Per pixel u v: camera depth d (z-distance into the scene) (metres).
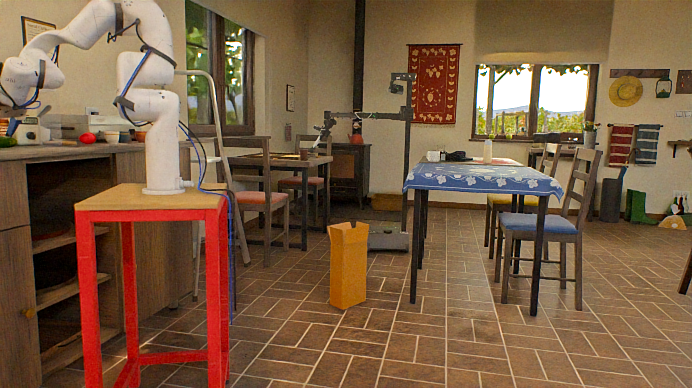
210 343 1.296
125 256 1.597
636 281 3.063
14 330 1.425
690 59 4.954
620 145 5.116
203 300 2.557
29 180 1.917
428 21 5.481
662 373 1.895
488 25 5.328
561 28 5.167
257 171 4.457
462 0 5.368
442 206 5.726
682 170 5.112
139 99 1.312
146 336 2.112
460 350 2.050
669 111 5.062
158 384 1.729
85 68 2.288
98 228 1.837
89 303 1.215
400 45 5.588
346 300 2.482
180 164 2.272
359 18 5.392
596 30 5.095
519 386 1.773
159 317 2.321
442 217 5.110
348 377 1.808
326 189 4.157
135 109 1.312
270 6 4.557
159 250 2.139
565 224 2.560
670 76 5.016
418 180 2.446
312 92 5.902
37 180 1.909
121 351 1.969
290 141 5.282
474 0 5.341
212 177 3.598
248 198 3.213
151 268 2.087
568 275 3.157
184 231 2.339
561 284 2.871
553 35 5.194
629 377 1.858
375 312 2.448
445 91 5.533
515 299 2.685
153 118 1.352
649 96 5.085
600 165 5.285
